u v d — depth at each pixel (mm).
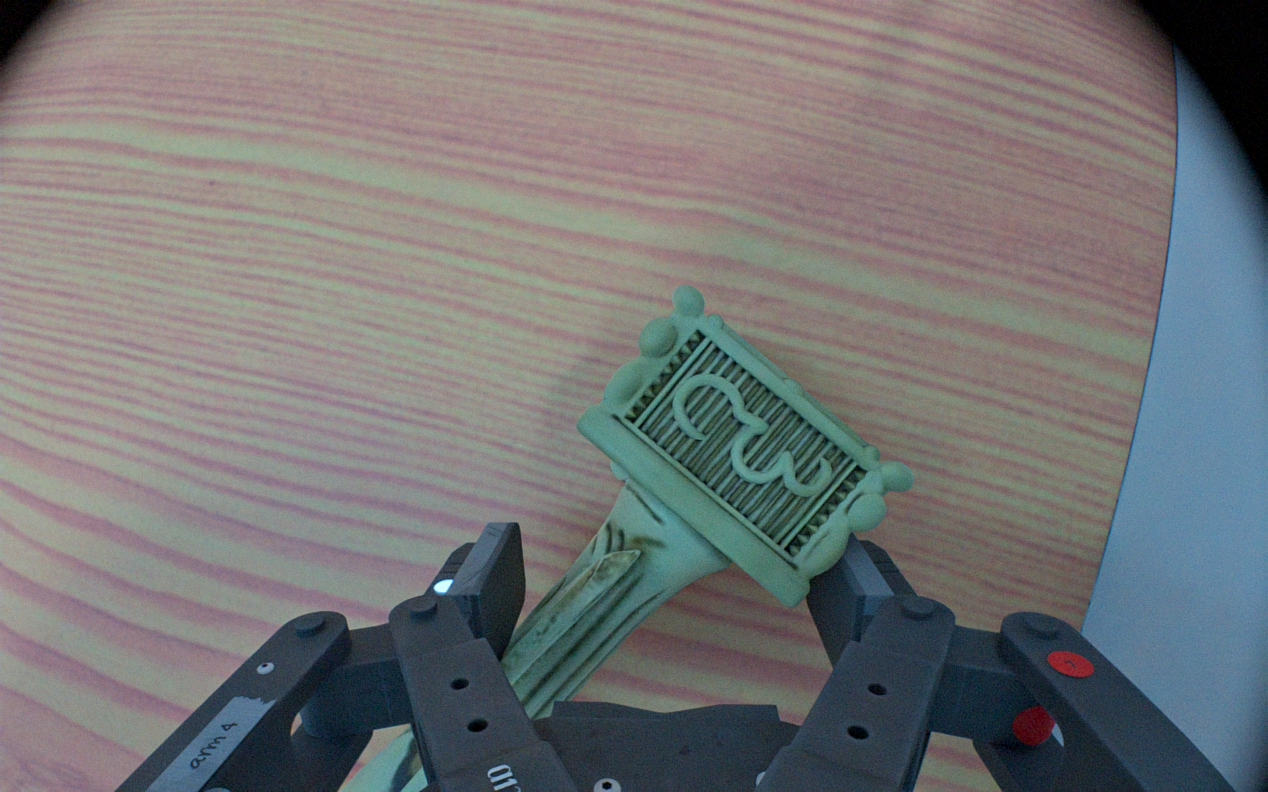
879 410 172
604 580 128
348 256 182
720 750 78
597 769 76
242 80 181
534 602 186
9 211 193
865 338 170
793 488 121
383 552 189
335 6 176
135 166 187
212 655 198
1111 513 167
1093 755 73
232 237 185
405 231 180
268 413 189
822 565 120
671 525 126
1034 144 161
